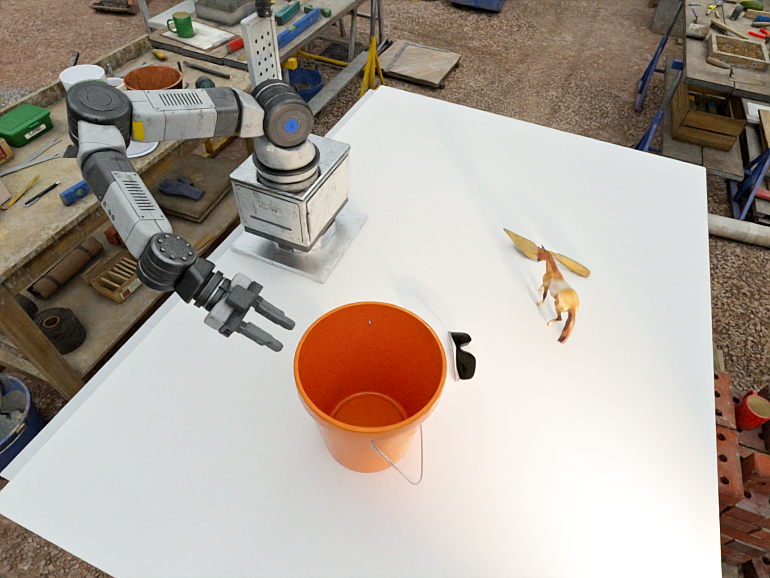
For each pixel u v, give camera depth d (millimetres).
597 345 1221
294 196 1138
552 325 1255
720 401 1550
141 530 887
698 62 2545
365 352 1006
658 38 4782
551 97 3851
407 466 993
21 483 929
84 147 801
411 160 1703
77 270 2054
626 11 5229
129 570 845
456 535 912
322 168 1213
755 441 1537
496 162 1724
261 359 1139
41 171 1630
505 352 1191
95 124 834
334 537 898
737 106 3003
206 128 993
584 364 1181
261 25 1096
